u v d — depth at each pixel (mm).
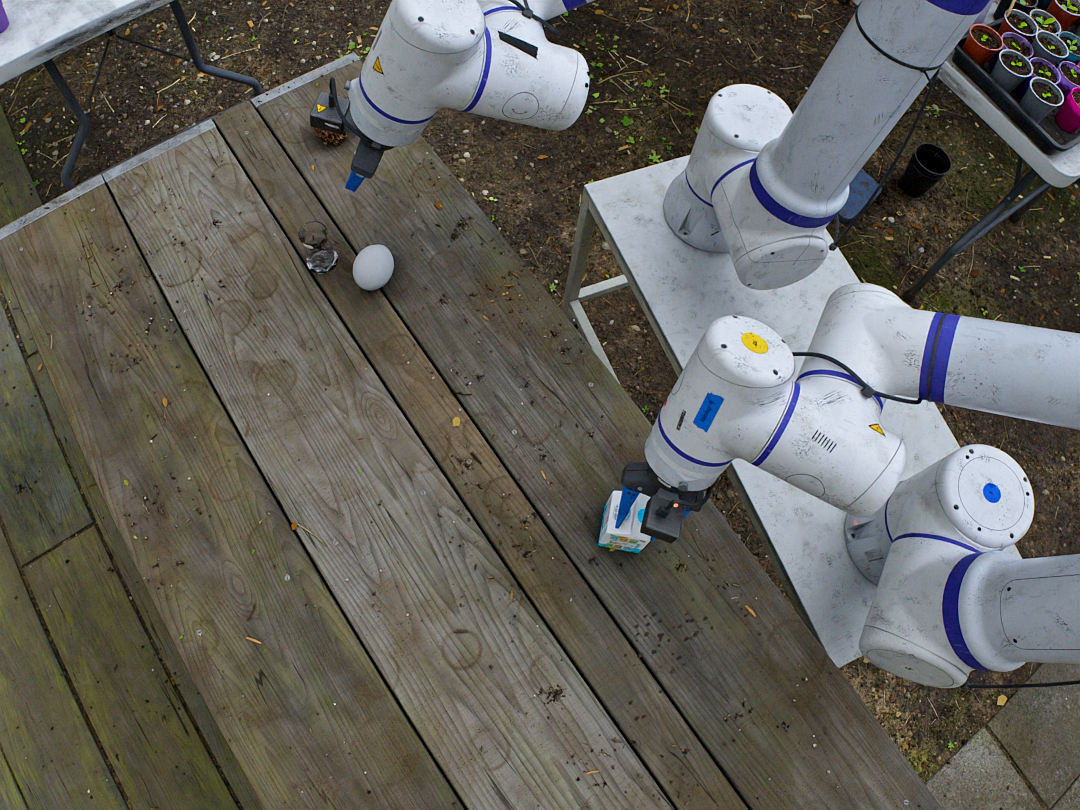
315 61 2451
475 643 1015
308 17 2534
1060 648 771
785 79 2530
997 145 2491
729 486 1962
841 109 949
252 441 1106
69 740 1635
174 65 2427
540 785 951
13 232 1224
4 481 1860
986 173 2434
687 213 1430
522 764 960
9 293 2067
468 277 1228
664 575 1063
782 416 748
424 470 1103
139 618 1760
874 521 1202
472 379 1161
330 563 1045
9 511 1831
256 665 988
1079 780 1702
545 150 2345
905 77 869
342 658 998
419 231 1257
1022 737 1743
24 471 1873
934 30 800
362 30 2516
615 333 2112
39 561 1787
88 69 2410
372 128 857
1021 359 698
